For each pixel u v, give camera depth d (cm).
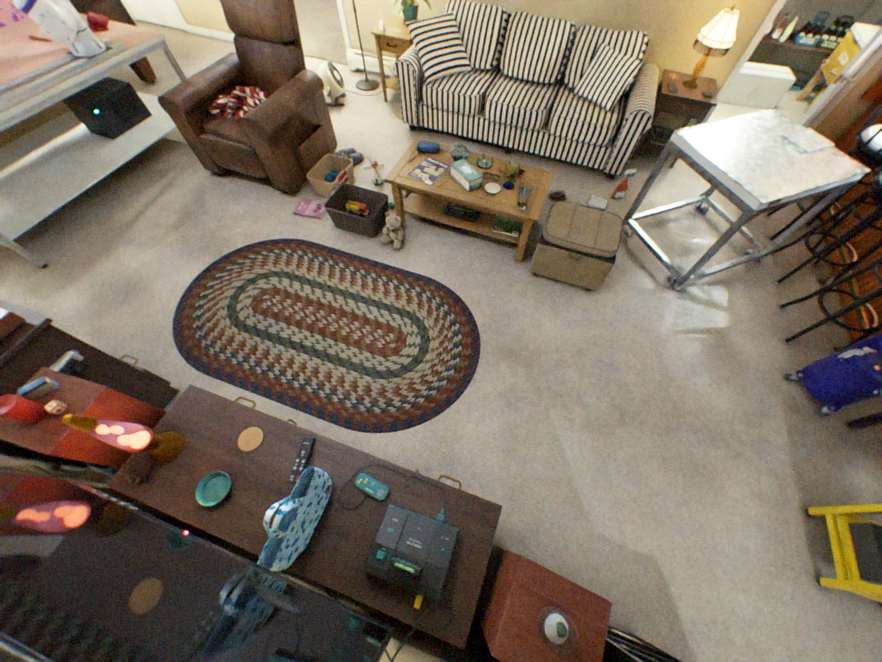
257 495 123.8
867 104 284.4
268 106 240.0
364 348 217.8
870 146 218.4
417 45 288.6
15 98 204.3
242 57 268.0
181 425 135.2
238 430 135.1
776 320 241.9
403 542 112.7
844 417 207.3
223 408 139.2
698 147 206.1
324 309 231.5
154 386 184.1
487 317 233.9
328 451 132.4
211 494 122.9
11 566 44.8
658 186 313.1
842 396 195.2
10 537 51.6
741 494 183.1
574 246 216.5
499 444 191.4
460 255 261.4
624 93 312.8
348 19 361.8
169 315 225.1
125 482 124.3
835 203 265.9
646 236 263.4
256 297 234.2
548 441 193.3
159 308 227.5
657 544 169.9
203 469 127.5
